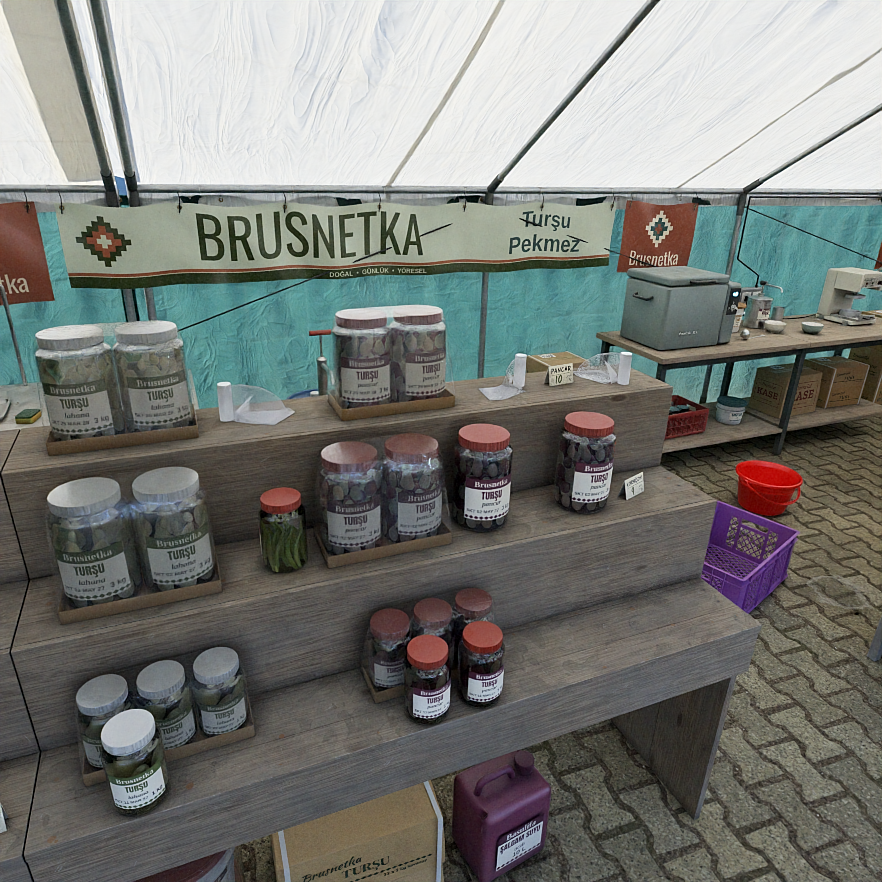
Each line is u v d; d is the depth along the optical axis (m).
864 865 1.854
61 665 1.218
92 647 1.228
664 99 3.187
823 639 2.741
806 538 3.483
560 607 1.679
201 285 3.518
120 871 1.183
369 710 1.384
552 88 3.002
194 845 1.227
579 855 1.862
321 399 1.693
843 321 4.623
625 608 1.720
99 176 3.068
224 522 1.487
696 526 1.762
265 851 1.854
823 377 4.763
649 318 3.899
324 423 1.541
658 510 1.702
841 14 2.739
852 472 4.250
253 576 1.396
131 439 1.392
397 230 3.710
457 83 2.734
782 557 3.134
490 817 1.681
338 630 1.434
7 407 2.747
